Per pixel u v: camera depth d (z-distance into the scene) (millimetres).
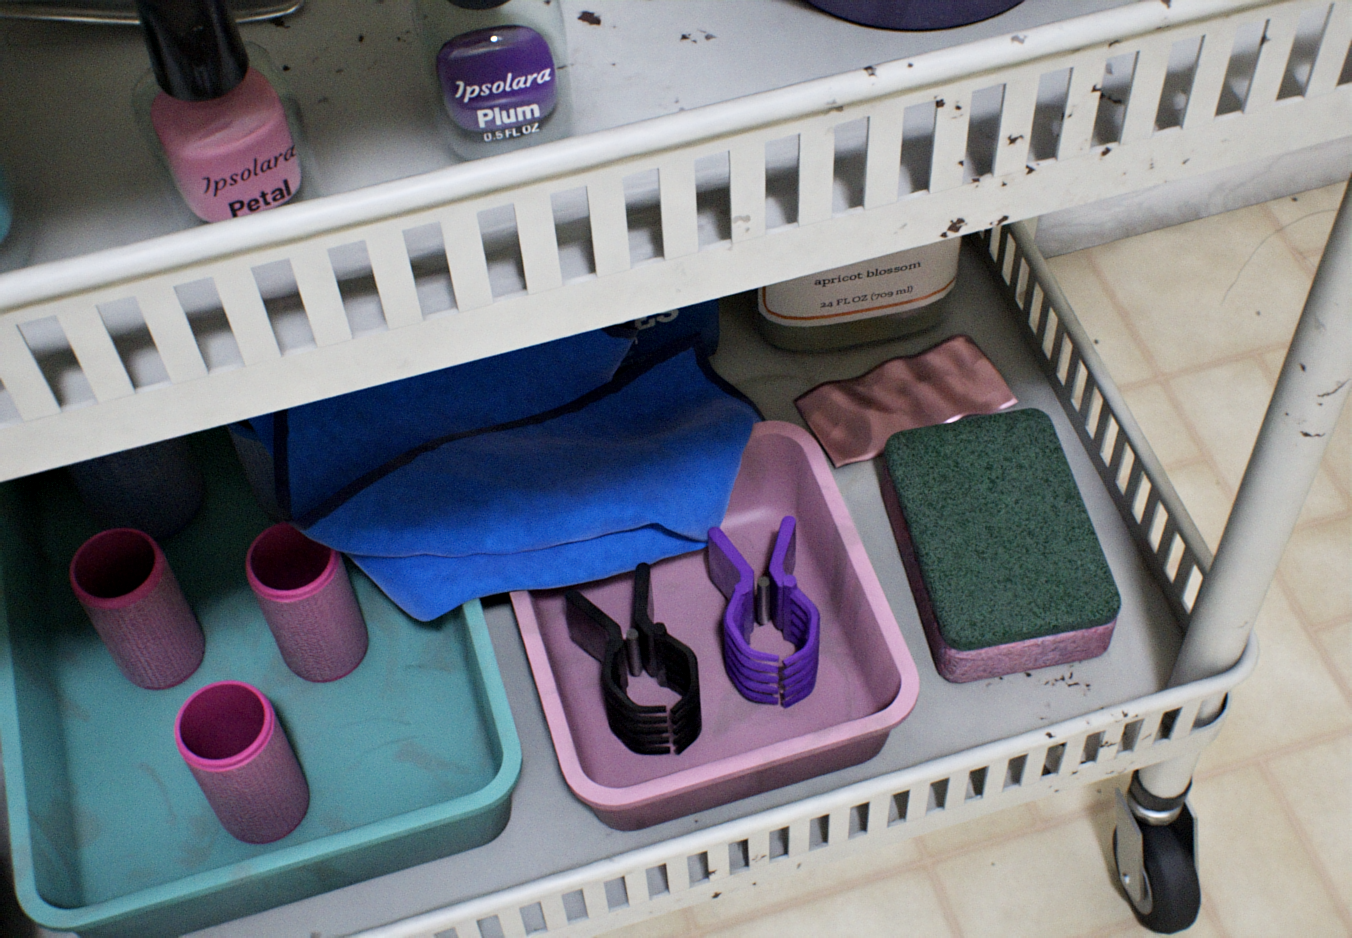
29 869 585
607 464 665
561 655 677
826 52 415
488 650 626
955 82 350
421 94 411
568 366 719
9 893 633
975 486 681
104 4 422
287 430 656
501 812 619
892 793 604
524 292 362
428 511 639
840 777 649
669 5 426
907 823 628
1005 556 663
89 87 416
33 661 653
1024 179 379
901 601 691
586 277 363
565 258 381
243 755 588
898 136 357
